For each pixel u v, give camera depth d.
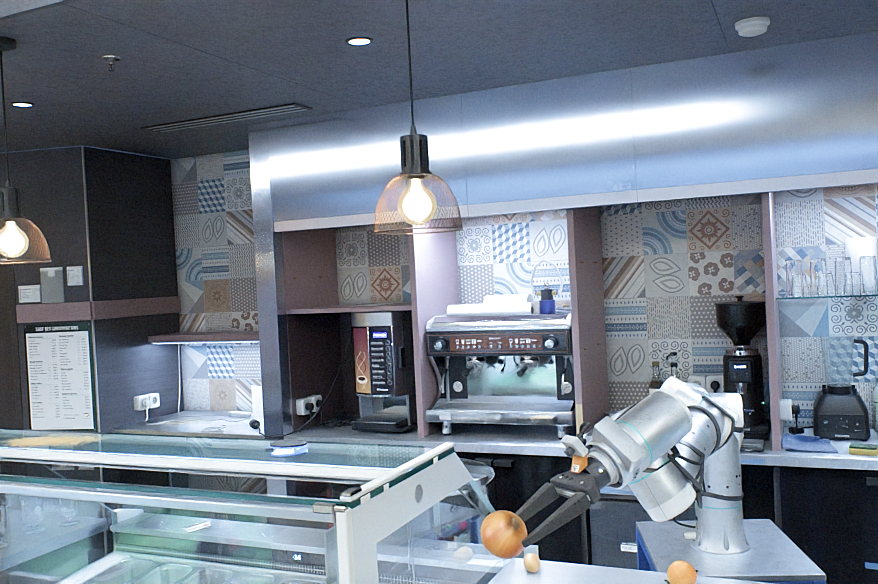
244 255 4.831
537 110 3.464
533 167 3.485
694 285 3.797
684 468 1.569
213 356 4.951
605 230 3.956
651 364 3.890
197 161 4.947
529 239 4.113
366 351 3.970
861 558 3.050
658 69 3.256
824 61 3.013
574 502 1.360
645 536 2.384
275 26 2.540
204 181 4.931
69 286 4.456
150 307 4.806
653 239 3.865
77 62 2.823
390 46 2.822
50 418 4.492
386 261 4.448
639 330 3.907
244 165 4.808
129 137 4.242
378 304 4.112
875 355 3.504
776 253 3.648
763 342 3.684
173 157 4.955
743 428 2.212
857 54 2.969
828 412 3.338
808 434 3.474
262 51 2.804
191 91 3.321
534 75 3.345
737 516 2.225
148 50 2.725
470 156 3.598
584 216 3.681
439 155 3.658
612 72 3.330
